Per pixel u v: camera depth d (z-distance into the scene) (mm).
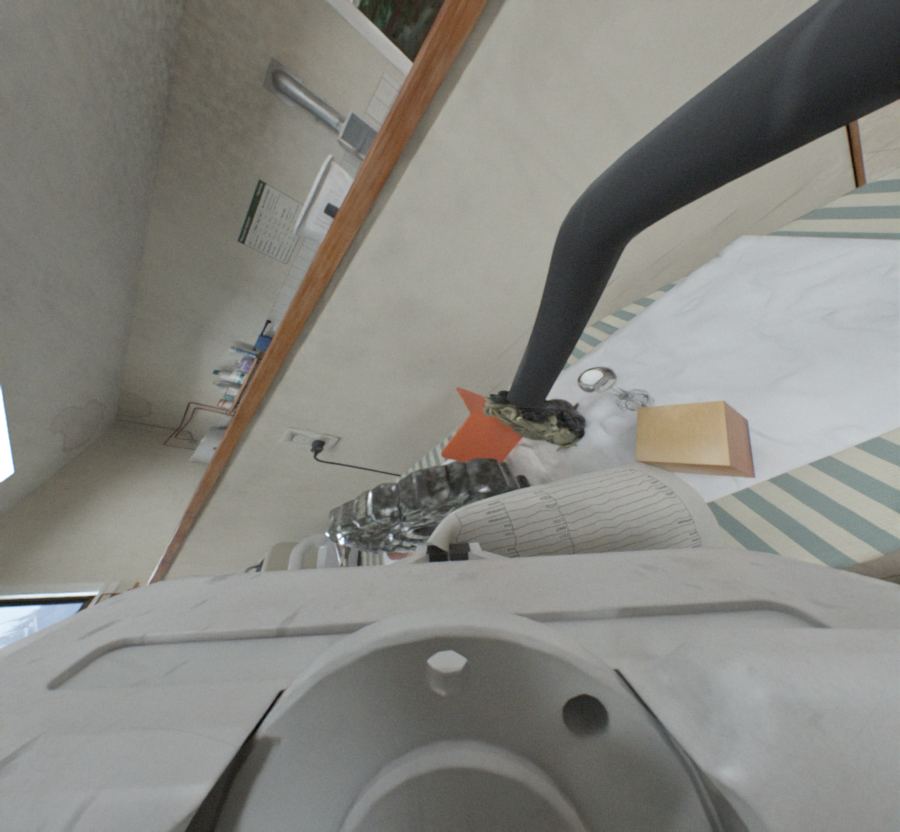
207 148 1863
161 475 3154
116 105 1428
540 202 397
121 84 1397
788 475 217
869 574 632
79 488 2703
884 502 181
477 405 417
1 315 1454
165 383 3062
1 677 52
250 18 1541
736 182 421
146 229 2099
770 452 228
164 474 3178
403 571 91
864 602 57
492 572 87
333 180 1670
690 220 451
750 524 221
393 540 375
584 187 393
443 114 318
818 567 72
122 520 2667
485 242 423
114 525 2610
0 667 55
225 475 722
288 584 86
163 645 63
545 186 384
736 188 427
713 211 447
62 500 2572
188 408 3352
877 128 975
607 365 377
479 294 481
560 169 373
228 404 3245
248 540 1015
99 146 1459
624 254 473
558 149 358
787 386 237
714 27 305
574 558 94
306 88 1750
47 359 1886
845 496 194
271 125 1837
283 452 695
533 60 300
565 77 313
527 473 398
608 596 69
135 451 3224
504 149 349
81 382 2347
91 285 1898
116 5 1209
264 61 1651
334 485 844
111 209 1727
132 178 1748
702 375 288
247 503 836
